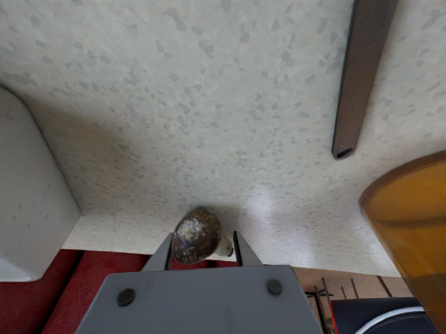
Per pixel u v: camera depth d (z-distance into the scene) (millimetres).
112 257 553
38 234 105
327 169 108
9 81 78
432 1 58
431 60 68
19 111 80
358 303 396
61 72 74
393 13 56
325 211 138
